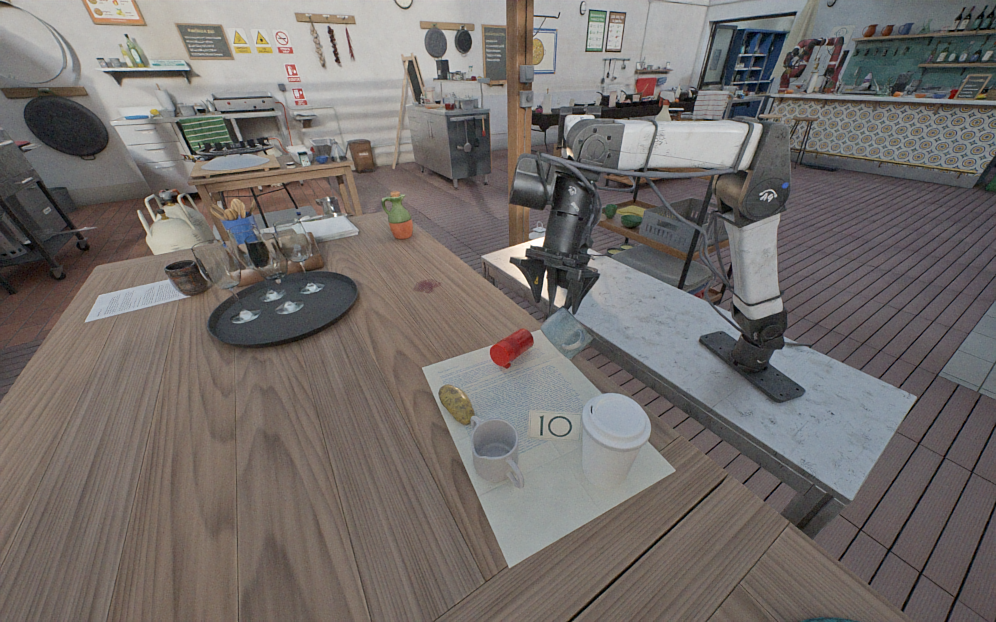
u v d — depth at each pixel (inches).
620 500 20.56
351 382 28.74
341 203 166.34
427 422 25.35
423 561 18.15
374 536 19.16
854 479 20.59
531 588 17.14
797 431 23.35
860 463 21.41
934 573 42.33
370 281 42.64
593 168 17.94
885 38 231.25
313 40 182.76
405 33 205.80
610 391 27.54
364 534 19.25
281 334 33.90
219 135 163.38
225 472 22.38
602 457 19.11
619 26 278.01
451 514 20.08
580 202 19.99
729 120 19.27
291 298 39.32
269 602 16.83
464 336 33.53
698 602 16.60
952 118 170.05
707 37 327.82
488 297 39.24
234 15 166.77
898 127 185.11
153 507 20.62
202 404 27.04
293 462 22.89
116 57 154.02
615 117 227.65
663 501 20.49
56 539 19.27
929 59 222.58
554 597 16.84
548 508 20.25
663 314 34.66
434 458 22.98
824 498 21.08
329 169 101.69
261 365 30.58
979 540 46.18
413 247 50.75
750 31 348.40
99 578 17.74
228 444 24.08
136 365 30.81
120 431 25.09
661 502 20.45
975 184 174.34
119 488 21.61
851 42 251.54
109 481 21.99
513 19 73.45
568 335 25.19
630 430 18.25
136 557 18.49
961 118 167.90
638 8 279.87
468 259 114.85
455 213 152.34
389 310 37.38
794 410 24.77
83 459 23.29
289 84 188.87
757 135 17.90
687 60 333.56
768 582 17.20
